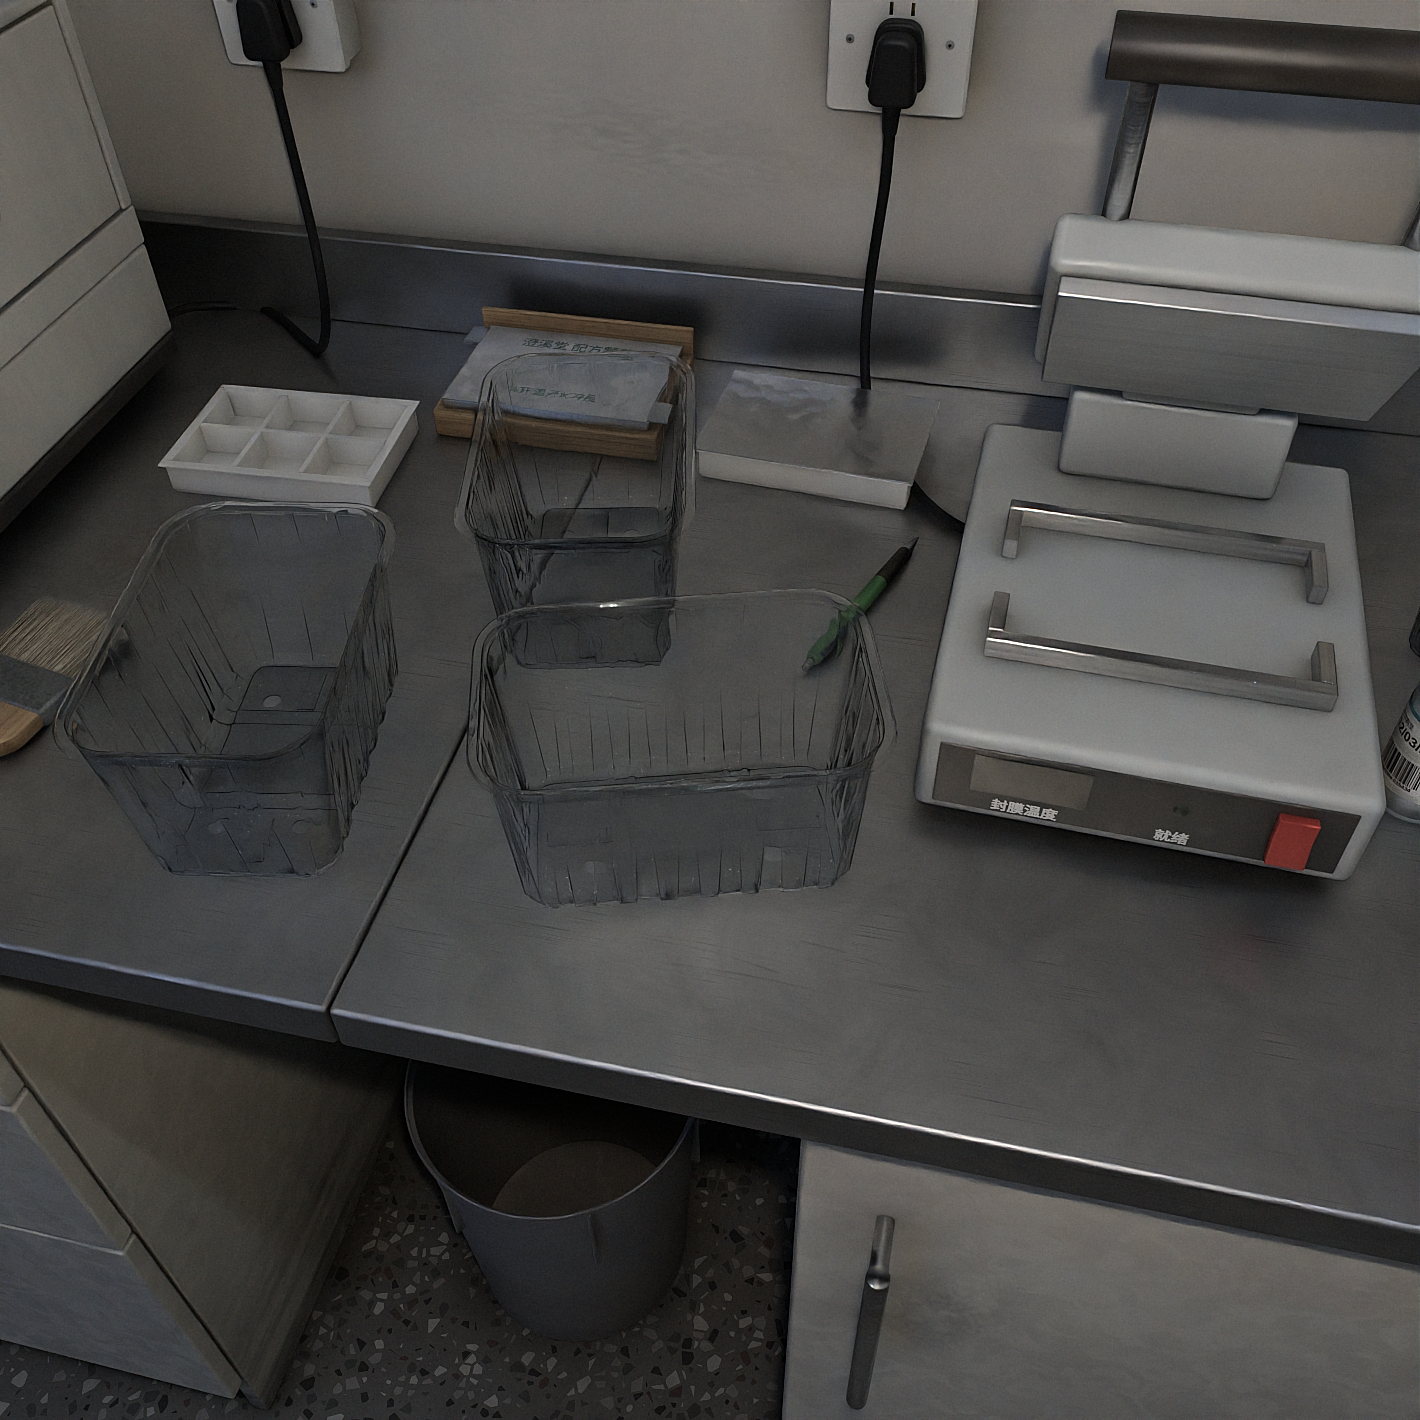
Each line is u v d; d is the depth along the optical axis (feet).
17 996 2.726
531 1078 2.014
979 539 2.427
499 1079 4.430
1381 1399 2.283
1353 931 2.089
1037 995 2.016
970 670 2.185
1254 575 2.344
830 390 3.056
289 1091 4.039
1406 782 2.187
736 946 2.086
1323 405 2.104
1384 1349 2.156
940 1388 2.693
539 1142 4.783
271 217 3.376
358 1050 4.516
